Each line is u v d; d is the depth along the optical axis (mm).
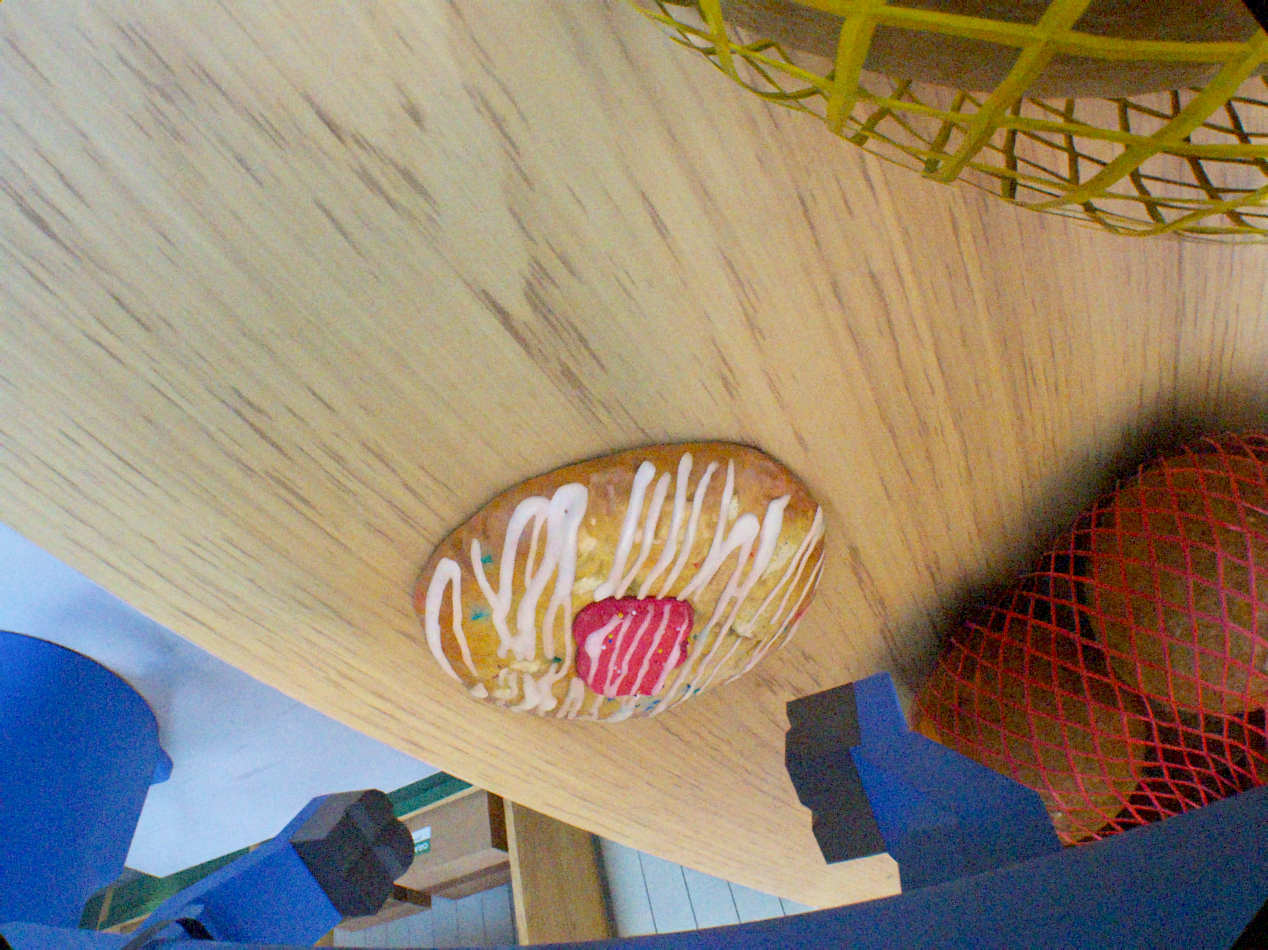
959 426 153
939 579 192
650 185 105
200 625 146
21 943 73
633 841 273
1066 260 129
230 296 102
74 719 281
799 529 150
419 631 160
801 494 148
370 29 82
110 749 296
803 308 125
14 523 117
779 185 109
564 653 153
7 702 260
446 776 1532
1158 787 172
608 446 137
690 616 147
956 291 129
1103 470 178
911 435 152
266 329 107
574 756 213
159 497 122
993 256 125
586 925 1312
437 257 106
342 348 112
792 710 86
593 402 129
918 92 102
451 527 142
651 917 1341
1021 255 126
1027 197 118
